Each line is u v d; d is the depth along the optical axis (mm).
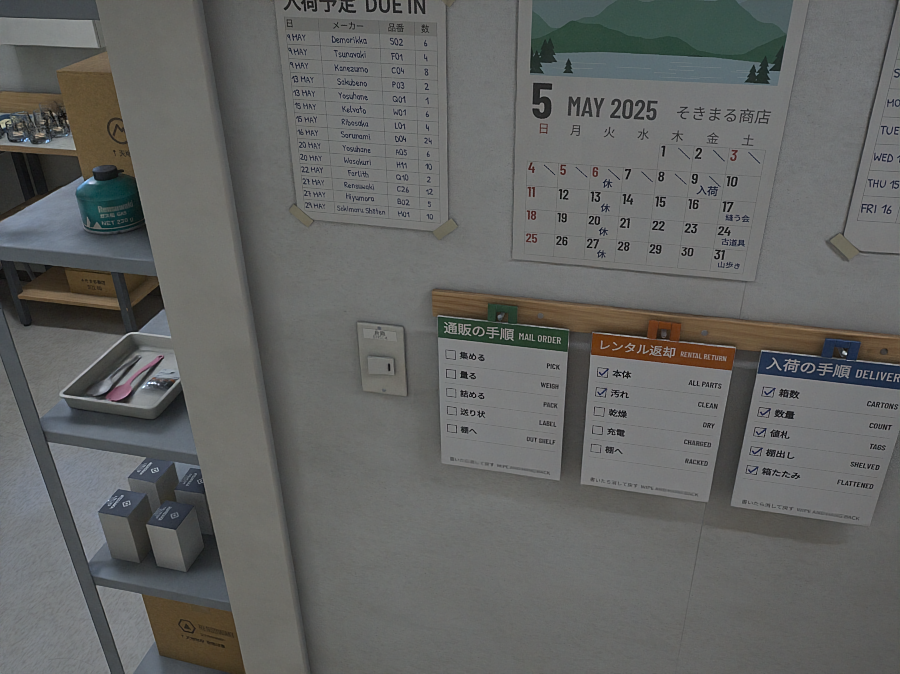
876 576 1201
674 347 1073
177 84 1047
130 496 1768
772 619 1291
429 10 954
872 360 1026
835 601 1242
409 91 1008
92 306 3566
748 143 941
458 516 1346
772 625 1297
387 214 1099
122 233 1386
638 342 1082
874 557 1185
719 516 1216
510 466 1237
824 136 920
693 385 1093
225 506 1424
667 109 944
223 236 1145
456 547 1382
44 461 1596
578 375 1154
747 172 958
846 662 1297
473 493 1313
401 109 1022
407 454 1306
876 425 1057
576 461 1230
